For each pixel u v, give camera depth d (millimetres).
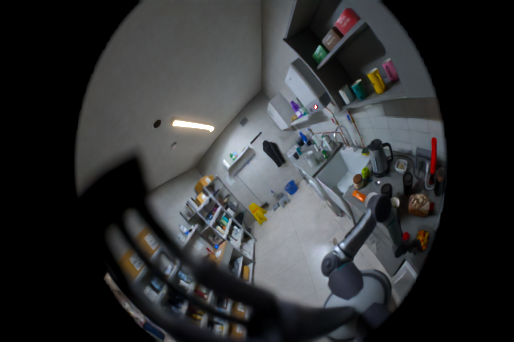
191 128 1617
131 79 286
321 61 519
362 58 354
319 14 328
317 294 806
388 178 456
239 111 3019
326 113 1249
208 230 2262
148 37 188
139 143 735
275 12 550
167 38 322
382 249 378
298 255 1559
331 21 316
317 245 1441
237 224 2670
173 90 771
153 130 856
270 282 1444
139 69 302
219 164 3335
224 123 2801
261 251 2294
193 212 2074
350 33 198
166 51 403
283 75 1474
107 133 261
